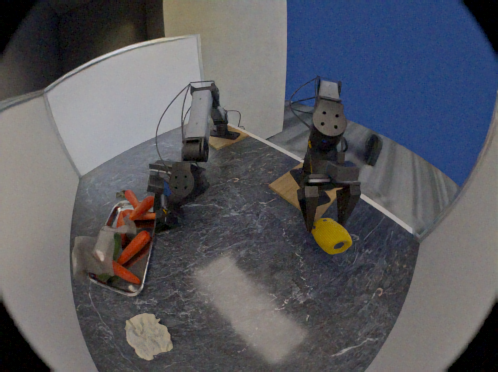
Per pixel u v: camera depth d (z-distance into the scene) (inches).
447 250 6.11
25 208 5.46
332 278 12.78
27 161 7.14
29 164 7.64
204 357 7.41
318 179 10.98
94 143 26.81
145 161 29.48
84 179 25.84
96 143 27.23
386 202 56.29
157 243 16.24
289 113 136.56
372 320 8.21
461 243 4.31
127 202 20.17
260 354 7.85
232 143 32.67
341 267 13.50
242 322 10.33
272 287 12.85
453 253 4.93
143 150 33.17
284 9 49.69
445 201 48.79
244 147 31.49
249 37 50.32
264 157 28.70
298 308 11.01
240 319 10.55
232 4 36.72
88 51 27.62
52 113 14.75
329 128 9.06
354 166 8.45
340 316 9.60
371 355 5.15
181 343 8.20
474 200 4.08
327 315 9.99
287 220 18.68
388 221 16.75
